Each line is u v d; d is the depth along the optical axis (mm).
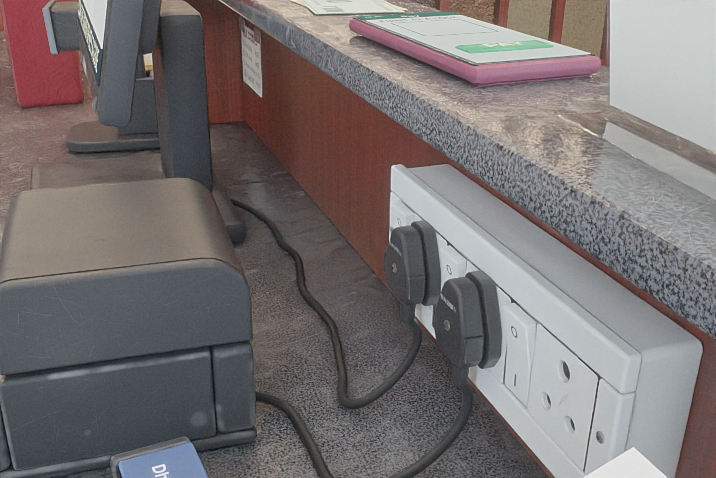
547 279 372
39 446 438
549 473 458
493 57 392
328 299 651
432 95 368
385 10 595
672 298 223
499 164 305
